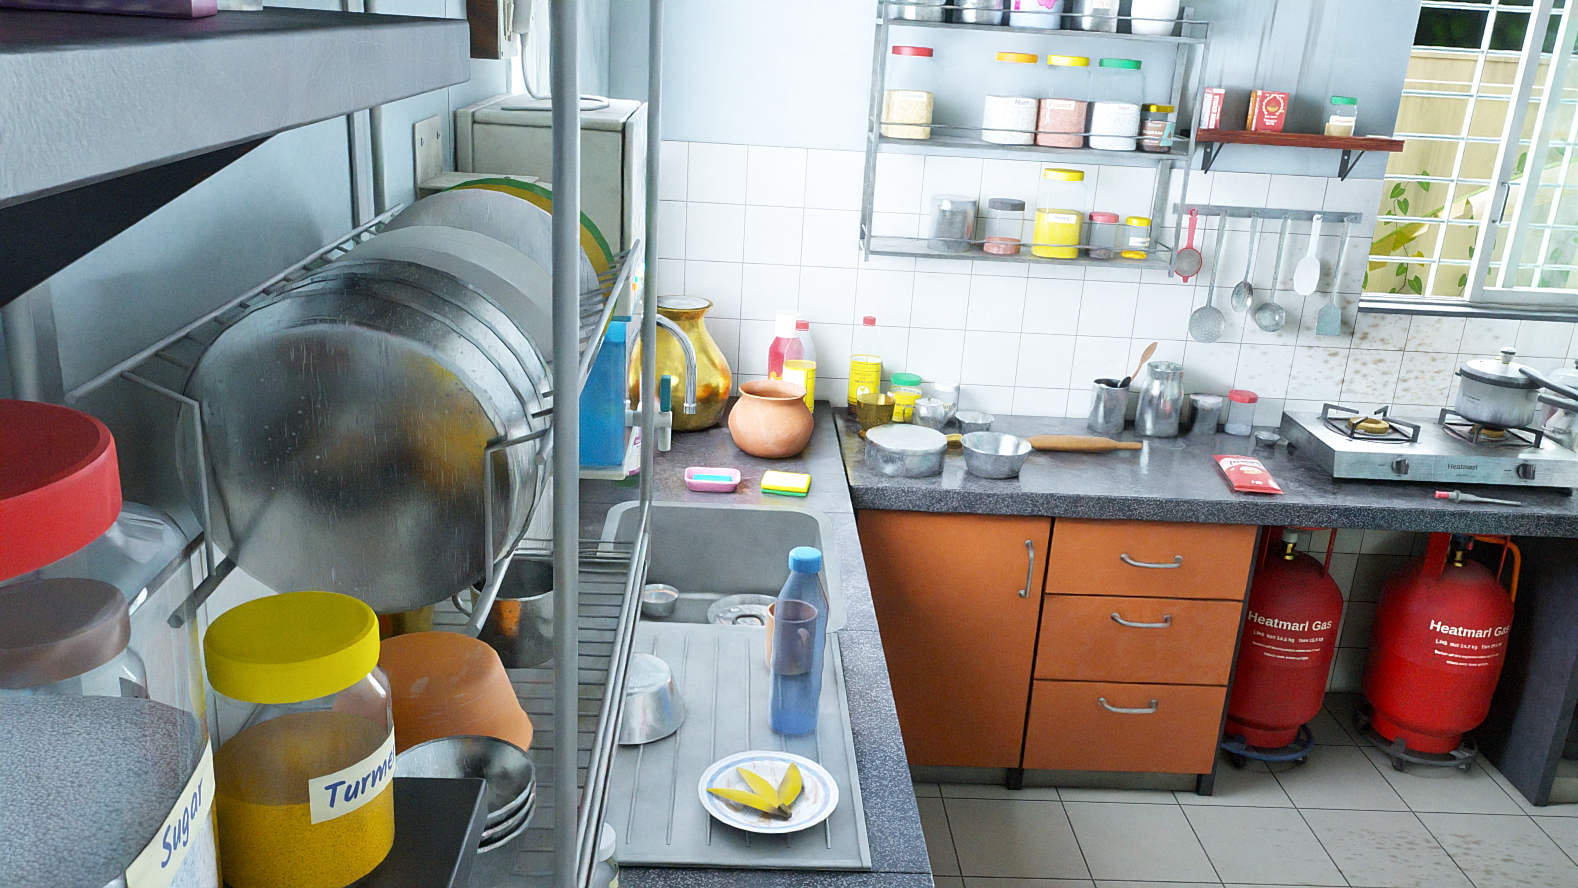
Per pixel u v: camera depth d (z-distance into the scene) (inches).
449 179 52.33
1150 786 127.44
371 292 24.50
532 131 56.81
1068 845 118.09
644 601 101.23
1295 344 134.96
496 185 39.18
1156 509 114.87
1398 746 133.55
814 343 132.70
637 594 43.36
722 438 120.54
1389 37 125.41
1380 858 119.27
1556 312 136.60
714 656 79.99
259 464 25.17
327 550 26.08
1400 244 262.47
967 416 130.28
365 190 43.02
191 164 14.85
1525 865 119.72
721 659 79.67
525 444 25.64
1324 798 128.09
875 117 118.95
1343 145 123.55
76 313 24.91
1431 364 136.33
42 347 23.30
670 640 81.64
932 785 125.95
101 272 25.82
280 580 26.36
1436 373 136.69
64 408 14.16
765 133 125.84
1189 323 132.33
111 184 14.88
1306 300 133.44
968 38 123.72
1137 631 119.82
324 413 24.73
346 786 18.57
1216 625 119.96
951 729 122.43
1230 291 132.77
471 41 58.90
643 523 45.80
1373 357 135.80
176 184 14.91
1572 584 124.59
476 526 25.95
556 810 25.50
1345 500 116.92
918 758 123.33
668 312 118.63
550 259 37.43
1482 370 123.55
